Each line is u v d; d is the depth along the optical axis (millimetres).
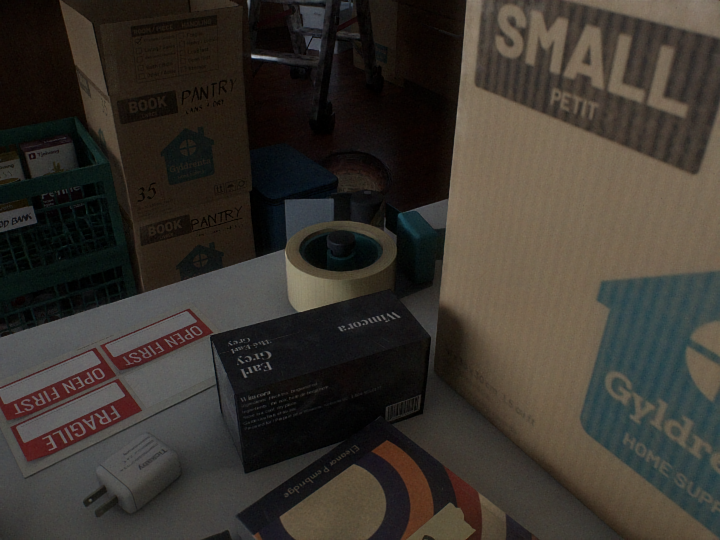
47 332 573
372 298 495
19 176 1643
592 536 411
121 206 1647
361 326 466
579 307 379
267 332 460
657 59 293
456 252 461
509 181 396
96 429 478
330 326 465
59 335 570
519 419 459
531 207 387
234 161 1654
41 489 435
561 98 345
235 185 1688
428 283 641
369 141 2834
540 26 341
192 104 1520
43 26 1751
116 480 414
